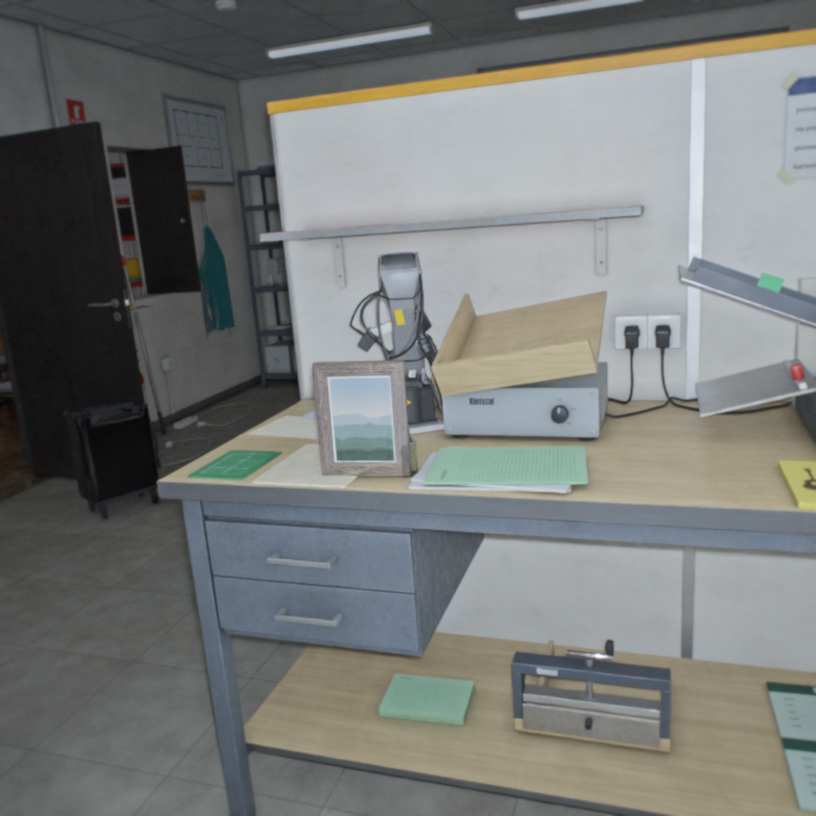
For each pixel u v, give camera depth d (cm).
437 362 166.6
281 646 259.1
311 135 204.7
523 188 191.0
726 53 169.6
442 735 178.3
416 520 147.0
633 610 210.4
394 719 185.3
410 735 179.2
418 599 152.6
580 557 211.3
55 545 360.5
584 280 192.0
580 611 215.4
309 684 202.1
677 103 175.4
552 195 189.2
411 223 176.5
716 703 182.1
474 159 192.9
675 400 191.8
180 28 480.2
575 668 168.6
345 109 200.0
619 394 196.5
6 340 456.0
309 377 223.6
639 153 180.6
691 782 158.2
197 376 608.1
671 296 186.5
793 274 176.9
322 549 154.6
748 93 170.4
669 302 187.0
